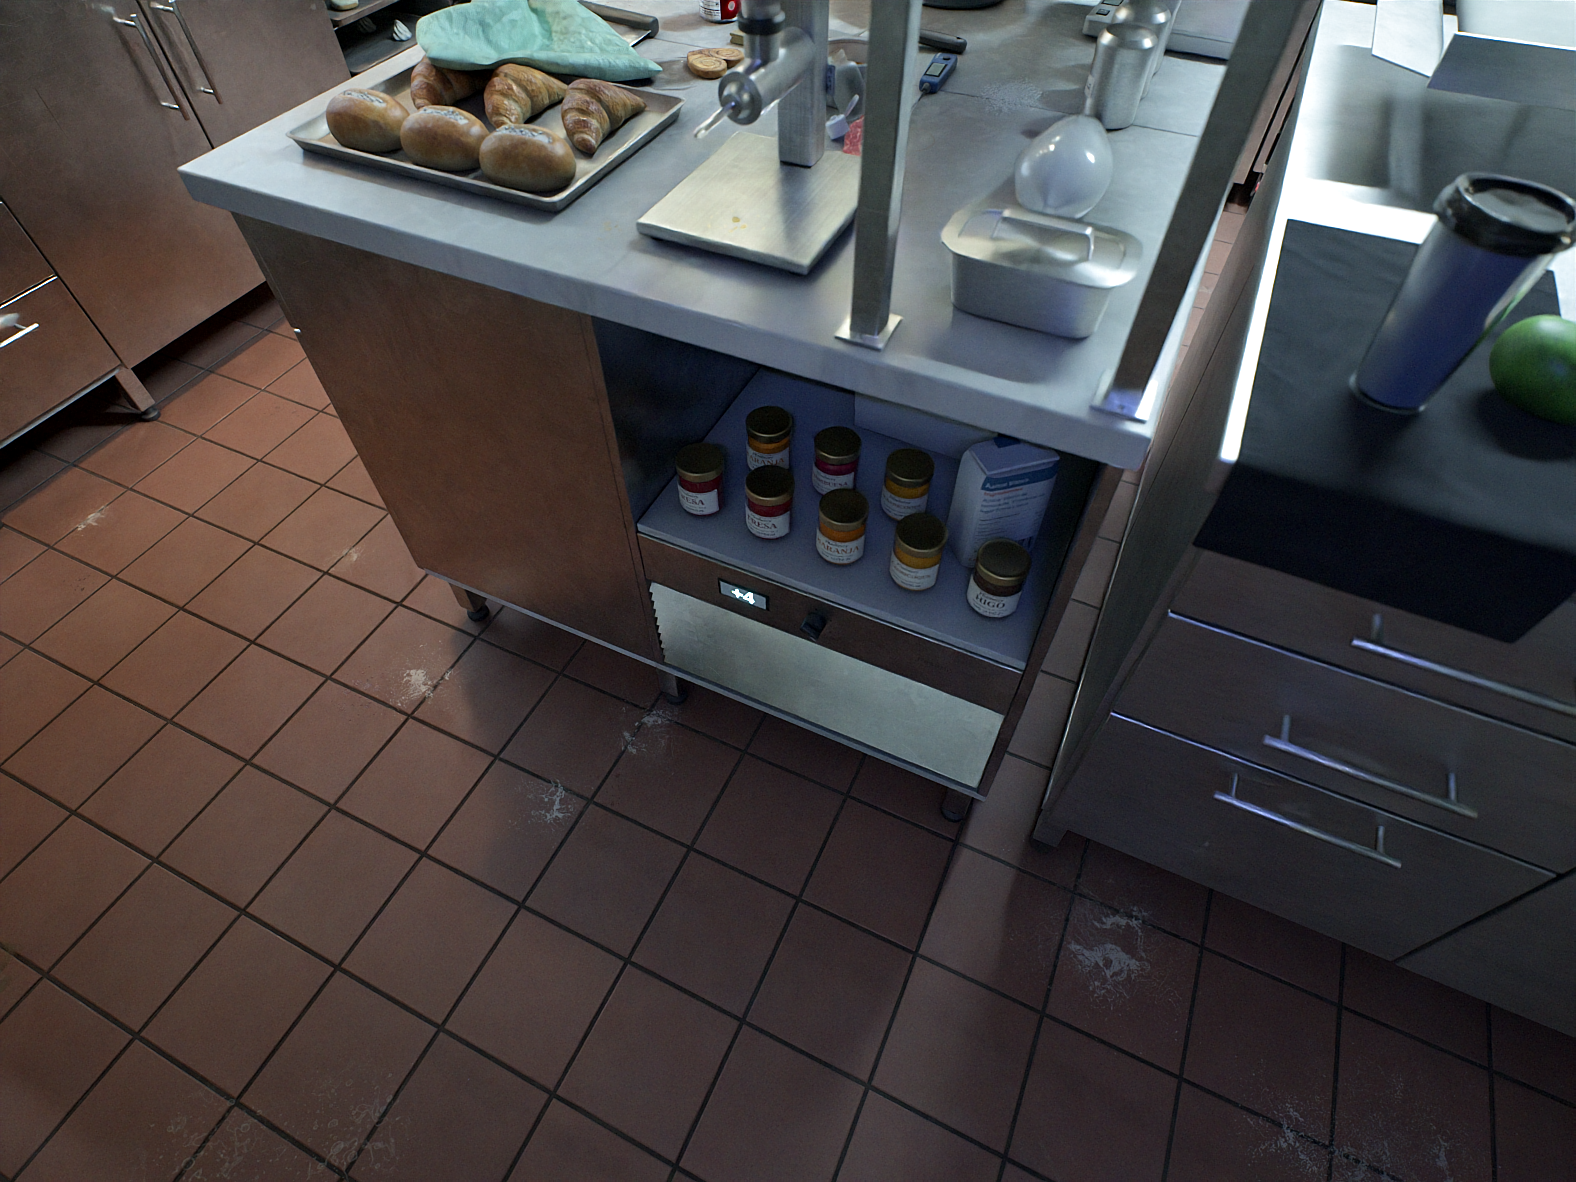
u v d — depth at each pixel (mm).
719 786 1493
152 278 1967
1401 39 982
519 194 931
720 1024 1256
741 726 1567
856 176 949
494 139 947
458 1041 1245
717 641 1324
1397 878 1029
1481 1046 1234
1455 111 1098
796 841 1430
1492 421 718
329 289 1088
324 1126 1177
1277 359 772
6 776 1511
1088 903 1364
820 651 1212
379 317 1085
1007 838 1432
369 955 1318
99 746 1547
